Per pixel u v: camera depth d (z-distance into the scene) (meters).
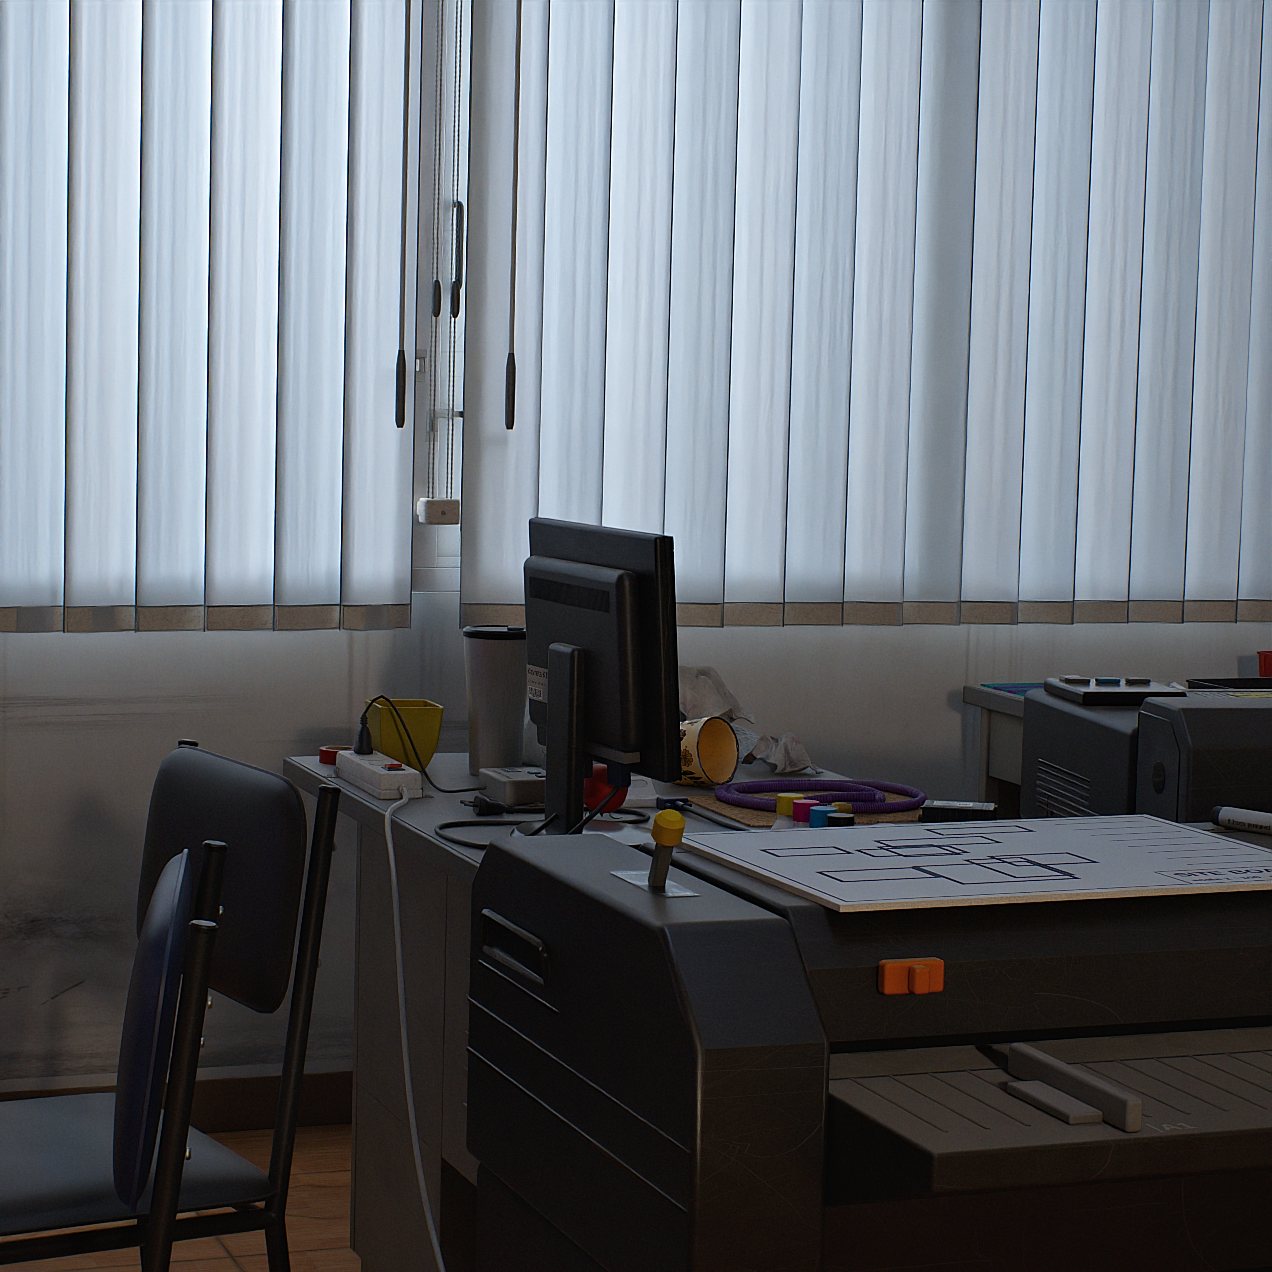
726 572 5.194
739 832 2.274
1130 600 5.472
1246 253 5.470
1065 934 2.050
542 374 5.043
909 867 2.138
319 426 4.910
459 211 5.029
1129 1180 1.993
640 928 1.979
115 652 4.899
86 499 4.779
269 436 4.890
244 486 4.873
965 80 5.248
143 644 4.914
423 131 5.018
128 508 4.819
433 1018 3.820
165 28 4.751
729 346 5.130
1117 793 3.030
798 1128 1.919
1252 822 2.363
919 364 5.281
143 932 2.444
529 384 5.019
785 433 5.185
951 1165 1.795
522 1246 2.227
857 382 5.244
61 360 4.759
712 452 5.146
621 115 5.048
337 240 4.899
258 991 3.092
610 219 5.060
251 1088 5.040
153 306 4.784
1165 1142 1.845
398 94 4.905
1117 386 5.414
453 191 4.961
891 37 5.198
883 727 5.396
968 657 5.443
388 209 4.915
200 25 4.786
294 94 4.833
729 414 5.139
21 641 4.844
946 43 5.238
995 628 5.456
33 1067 4.916
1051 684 3.249
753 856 2.168
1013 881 2.092
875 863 2.151
